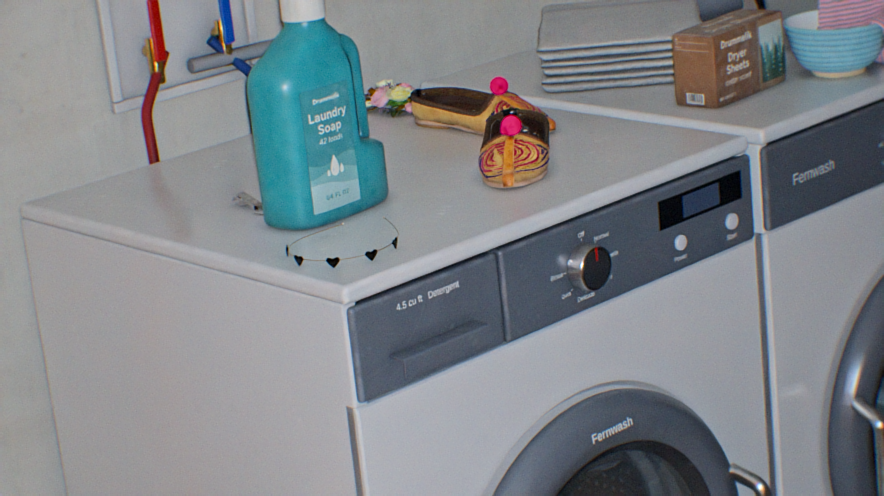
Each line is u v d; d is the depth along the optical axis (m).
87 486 2.753
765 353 2.756
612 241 2.486
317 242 2.377
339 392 2.264
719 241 2.626
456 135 2.791
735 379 2.698
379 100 2.948
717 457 2.621
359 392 2.245
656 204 2.531
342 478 2.306
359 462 2.273
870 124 2.812
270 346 2.339
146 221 2.536
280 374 2.340
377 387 2.258
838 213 2.799
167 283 2.465
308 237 2.400
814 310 2.795
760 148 2.668
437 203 2.482
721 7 3.299
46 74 2.777
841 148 2.775
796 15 2.950
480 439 2.387
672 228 2.559
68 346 2.686
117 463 2.676
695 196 2.579
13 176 2.766
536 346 2.428
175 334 2.483
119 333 2.580
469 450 2.377
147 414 2.584
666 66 2.966
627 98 2.894
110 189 2.702
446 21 3.262
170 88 2.905
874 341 2.831
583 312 2.479
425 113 2.836
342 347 2.237
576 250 2.436
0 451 2.817
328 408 2.288
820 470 2.860
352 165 2.451
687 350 2.622
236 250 2.379
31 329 2.821
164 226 2.507
